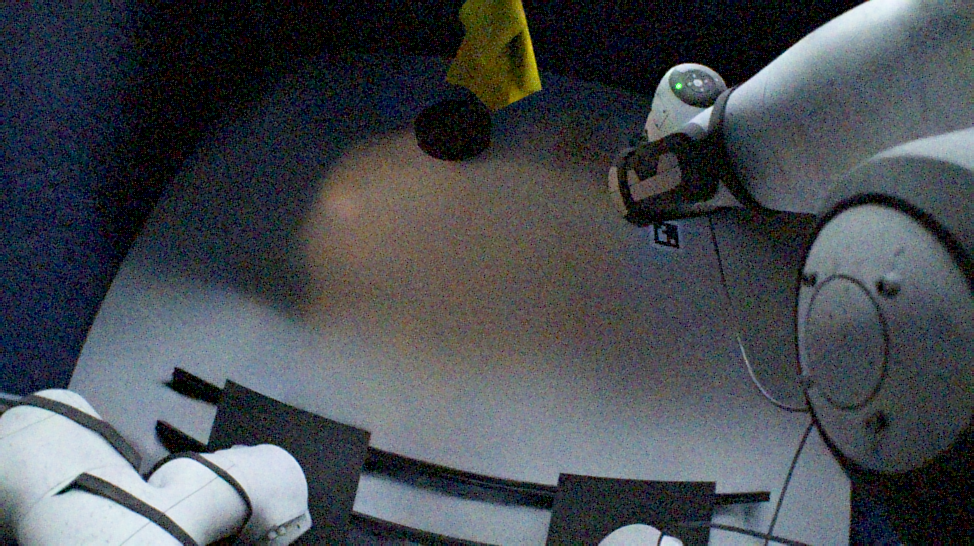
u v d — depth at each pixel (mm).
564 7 776
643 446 534
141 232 669
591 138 845
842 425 59
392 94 893
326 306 620
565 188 766
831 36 96
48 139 376
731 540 447
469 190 749
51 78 344
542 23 830
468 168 777
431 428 539
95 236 538
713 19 680
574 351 607
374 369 576
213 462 306
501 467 516
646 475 511
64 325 474
